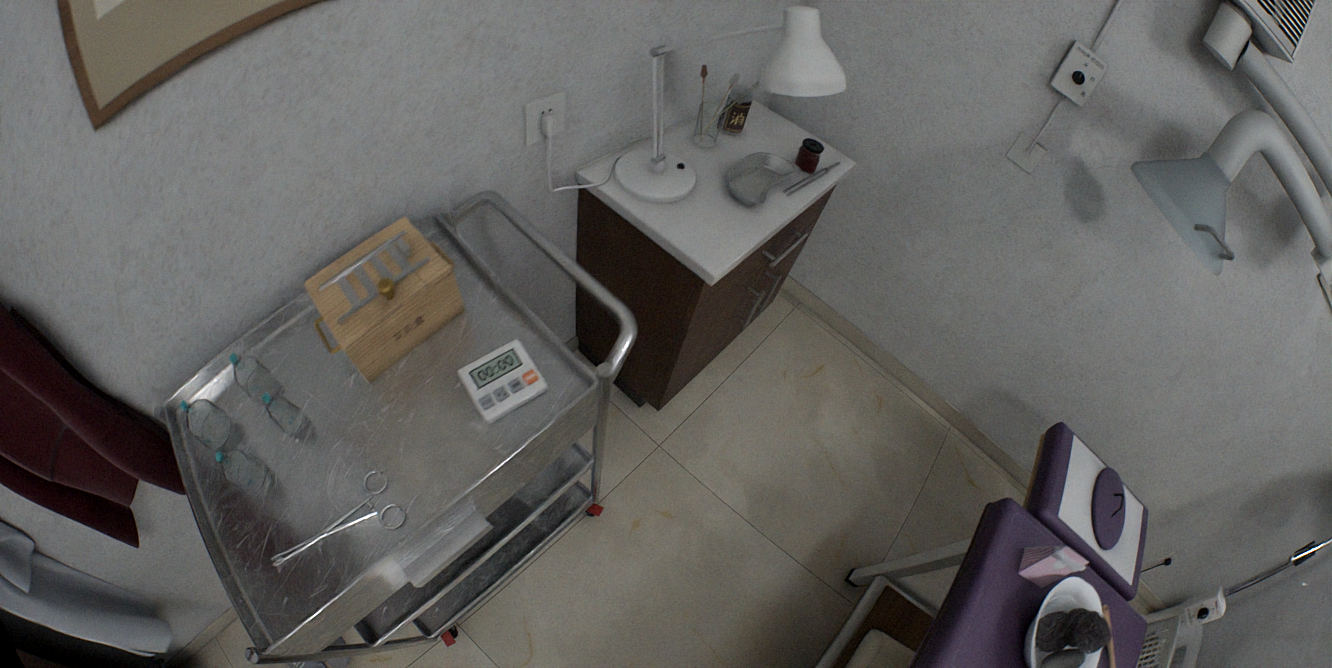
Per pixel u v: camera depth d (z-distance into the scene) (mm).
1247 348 618
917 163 1201
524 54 628
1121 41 618
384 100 492
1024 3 745
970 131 1039
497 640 920
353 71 426
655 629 1028
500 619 958
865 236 1463
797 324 1755
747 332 1686
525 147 772
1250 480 646
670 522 1224
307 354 497
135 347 305
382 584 395
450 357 551
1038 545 649
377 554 384
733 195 964
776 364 1624
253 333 463
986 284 1238
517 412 529
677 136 1069
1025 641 521
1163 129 642
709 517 1253
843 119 1283
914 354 1573
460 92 585
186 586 477
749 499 1308
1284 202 409
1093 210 889
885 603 966
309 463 417
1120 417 1052
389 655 803
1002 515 690
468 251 622
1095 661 432
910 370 1623
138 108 201
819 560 1218
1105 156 798
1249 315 593
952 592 646
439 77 539
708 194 954
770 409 1510
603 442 742
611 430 1362
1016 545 647
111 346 264
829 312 1744
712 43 975
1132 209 801
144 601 339
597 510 1113
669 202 914
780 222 945
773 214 956
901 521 1330
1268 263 503
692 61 970
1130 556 638
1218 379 725
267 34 300
